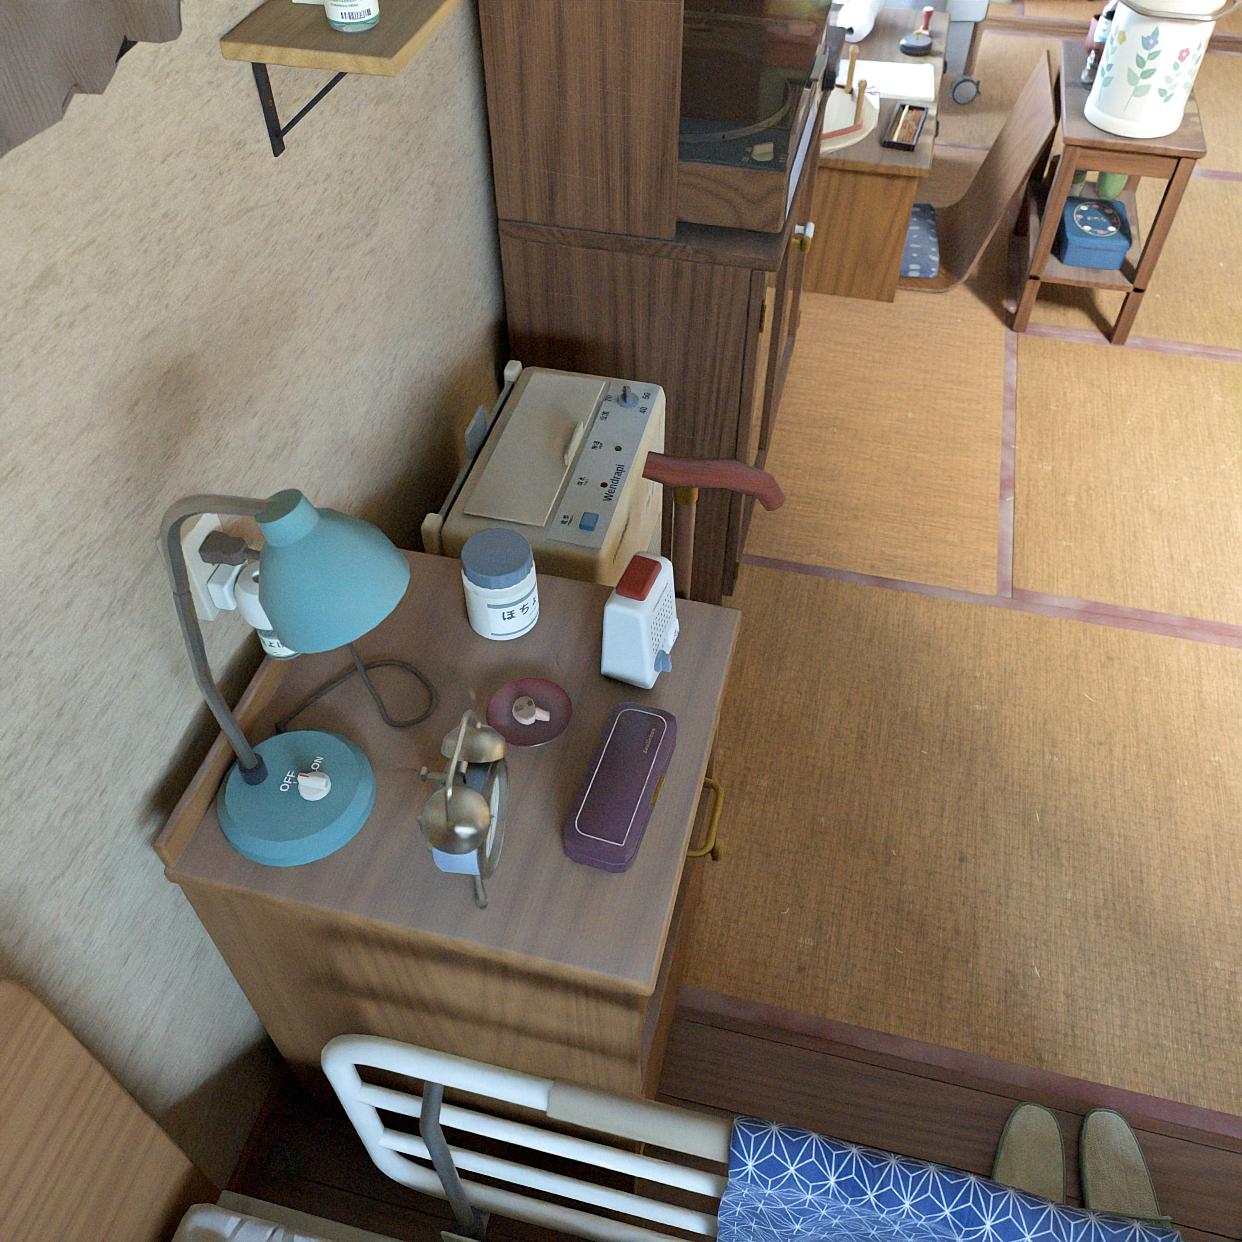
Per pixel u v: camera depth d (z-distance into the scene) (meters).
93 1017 0.971
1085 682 1.883
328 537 0.720
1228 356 2.498
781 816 1.712
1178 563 2.069
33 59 0.615
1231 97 3.383
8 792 0.812
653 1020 1.185
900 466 2.254
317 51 0.882
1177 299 2.654
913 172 2.373
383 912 0.932
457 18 1.354
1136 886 1.631
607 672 1.086
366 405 1.296
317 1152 1.391
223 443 1.011
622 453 1.373
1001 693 1.869
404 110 1.255
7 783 0.809
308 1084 1.335
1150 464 2.255
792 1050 1.473
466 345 1.590
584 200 1.480
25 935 0.860
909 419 2.354
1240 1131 1.403
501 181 1.489
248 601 0.966
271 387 1.077
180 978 1.109
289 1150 1.389
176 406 0.930
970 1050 1.473
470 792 0.855
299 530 0.713
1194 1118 1.413
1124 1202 1.333
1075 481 2.222
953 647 1.936
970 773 1.764
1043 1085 1.441
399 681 1.096
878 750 1.794
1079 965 1.551
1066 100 2.324
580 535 1.277
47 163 0.739
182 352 0.925
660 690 1.088
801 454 2.280
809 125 1.583
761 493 1.065
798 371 2.468
